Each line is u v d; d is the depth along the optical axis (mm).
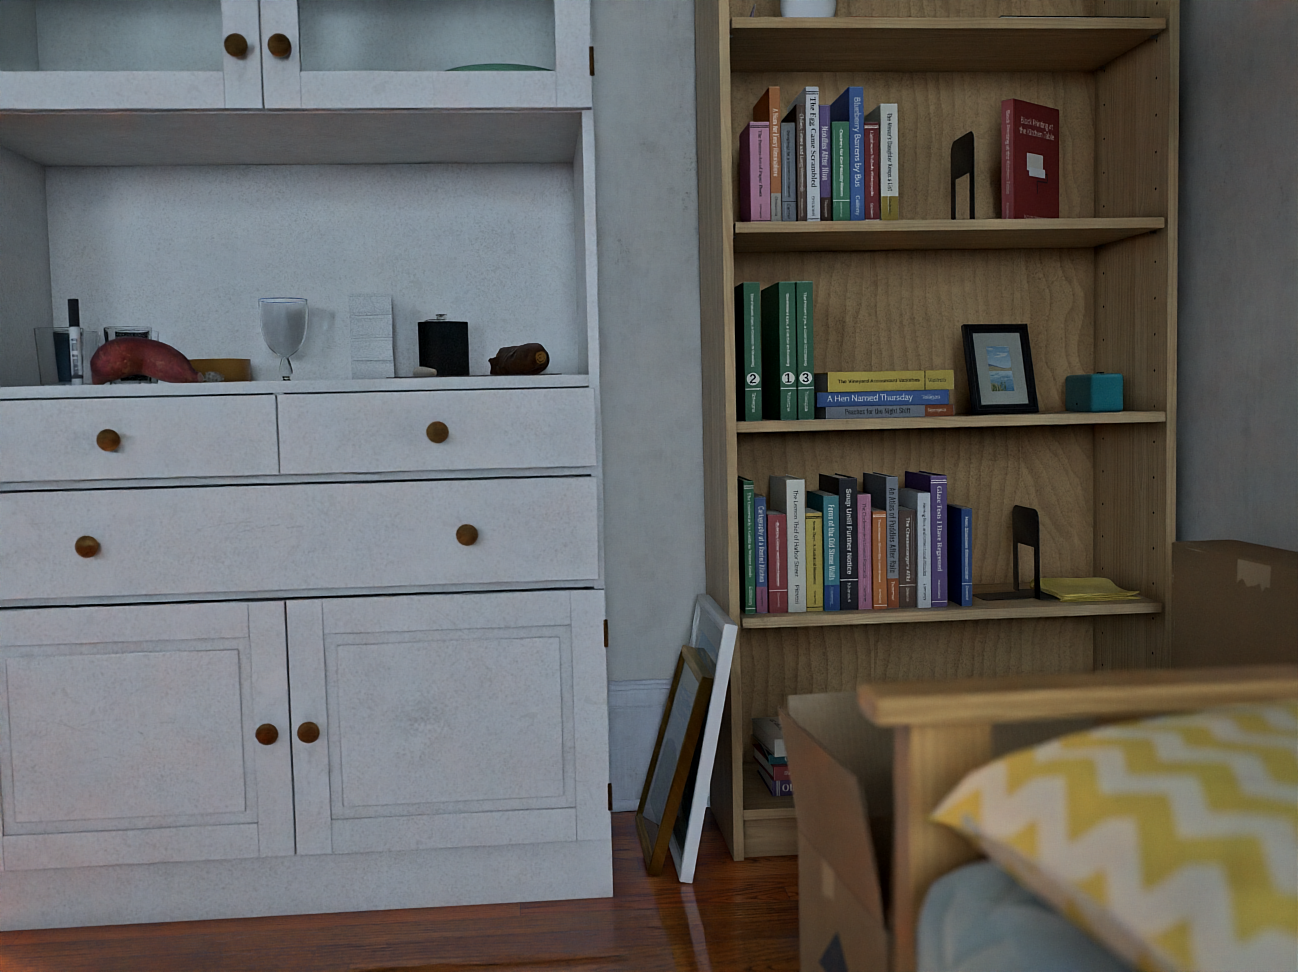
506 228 2399
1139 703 1041
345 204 2370
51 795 1969
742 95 2421
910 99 2449
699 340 2483
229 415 1949
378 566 1985
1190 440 2286
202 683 1977
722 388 2195
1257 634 1827
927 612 2225
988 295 2489
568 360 2426
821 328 2465
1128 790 770
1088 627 2555
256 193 2355
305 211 2365
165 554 1955
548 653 2020
